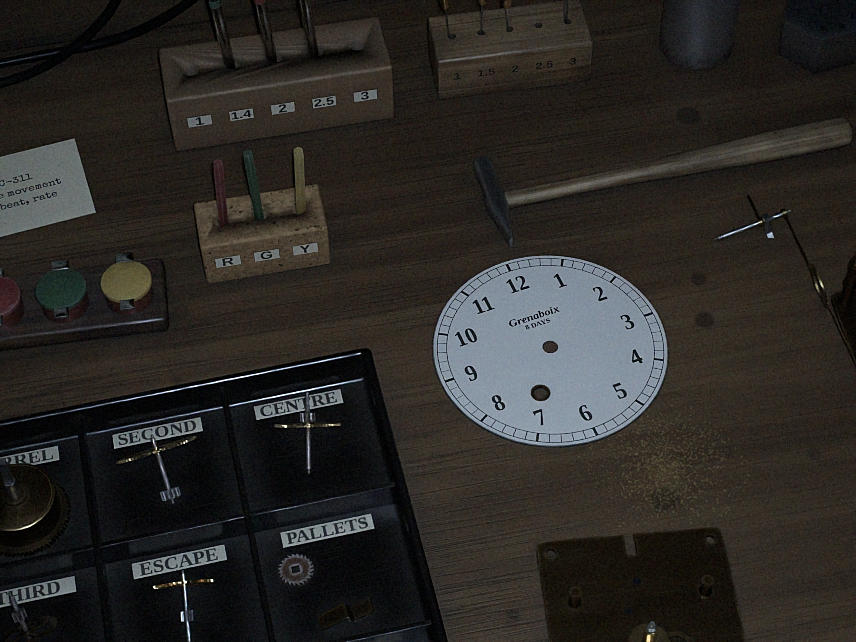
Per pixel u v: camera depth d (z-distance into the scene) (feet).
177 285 3.278
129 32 3.604
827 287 3.251
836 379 3.129
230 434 2.994
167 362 3.174
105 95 3.572
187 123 3.415
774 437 3.058
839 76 3.571
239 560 2.916
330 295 3.259
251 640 2.829
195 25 3.688
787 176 3.414
